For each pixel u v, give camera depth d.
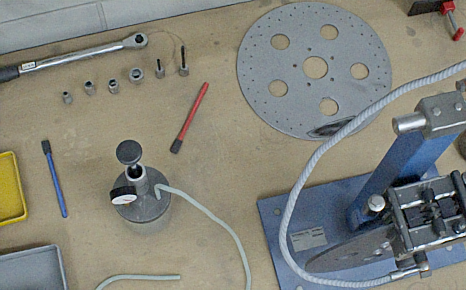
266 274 1.171
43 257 1.163
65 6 1.227
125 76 1.300
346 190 1.221
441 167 1.253
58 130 1.255
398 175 0.897
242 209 1.212
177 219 1.201
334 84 1.303
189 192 1.220
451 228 0.859
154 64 1.311
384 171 0.944
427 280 1.174
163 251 1.180
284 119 1.273
